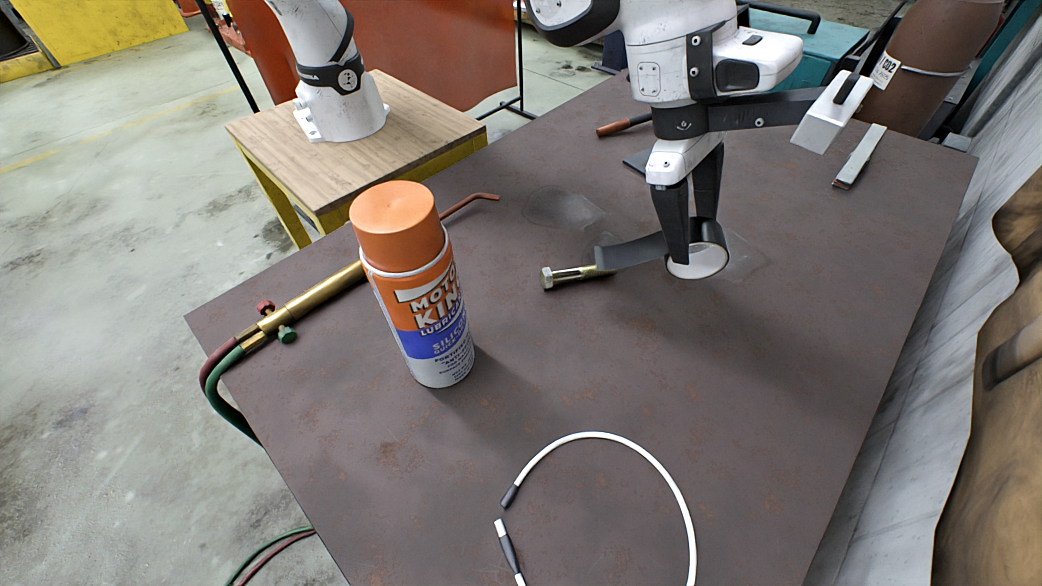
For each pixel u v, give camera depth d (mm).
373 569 387
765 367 513
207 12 1383
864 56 1869
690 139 374
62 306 1795
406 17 1897
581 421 475
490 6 2206
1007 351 209
